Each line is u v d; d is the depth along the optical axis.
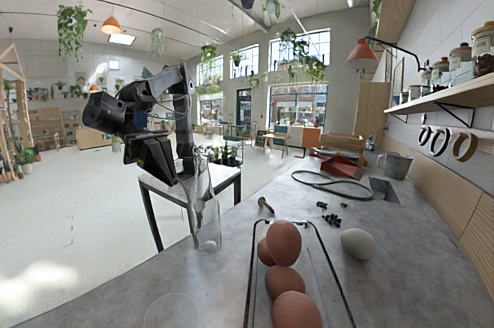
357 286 0.208
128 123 0.287
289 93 6.180
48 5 2.174
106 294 0.172
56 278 0.662
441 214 0.341
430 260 0.213
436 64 0.325
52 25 3.069
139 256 1.094
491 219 0.146
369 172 0.778
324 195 0.543
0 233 0.714
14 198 1.329
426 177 0.500
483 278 0.114
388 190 0.631
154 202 1.938
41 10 2.186
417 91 0.530
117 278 0.207
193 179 0.604
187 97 0.546
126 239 1.249
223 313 0.182
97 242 1.128
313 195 0.545
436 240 0.259
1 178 1.537
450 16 0.287
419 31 0.597
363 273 0.231
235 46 7.106
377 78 2.515
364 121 1.713
